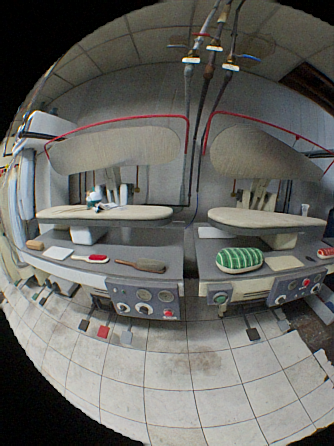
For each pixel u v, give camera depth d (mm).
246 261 572
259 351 813
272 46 522
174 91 1089
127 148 683
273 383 507
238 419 237
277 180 1658
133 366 535
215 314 1205
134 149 701
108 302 1039
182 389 465
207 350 822
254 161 883
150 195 1428
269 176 993
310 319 1084
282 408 266
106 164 725
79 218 519
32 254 307
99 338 630
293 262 694
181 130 1277
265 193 1200
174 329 975
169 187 1447
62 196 870
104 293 829
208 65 290
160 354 712
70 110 725
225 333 998
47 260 355
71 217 499
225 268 564
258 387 494
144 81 942
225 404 372
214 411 312
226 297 537
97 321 776
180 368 633
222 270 587
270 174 978
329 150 839
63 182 849
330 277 1447
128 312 496
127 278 477
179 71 983
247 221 675
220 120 1314
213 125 1321
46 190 637
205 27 171
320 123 1496
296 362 647
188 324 1054
